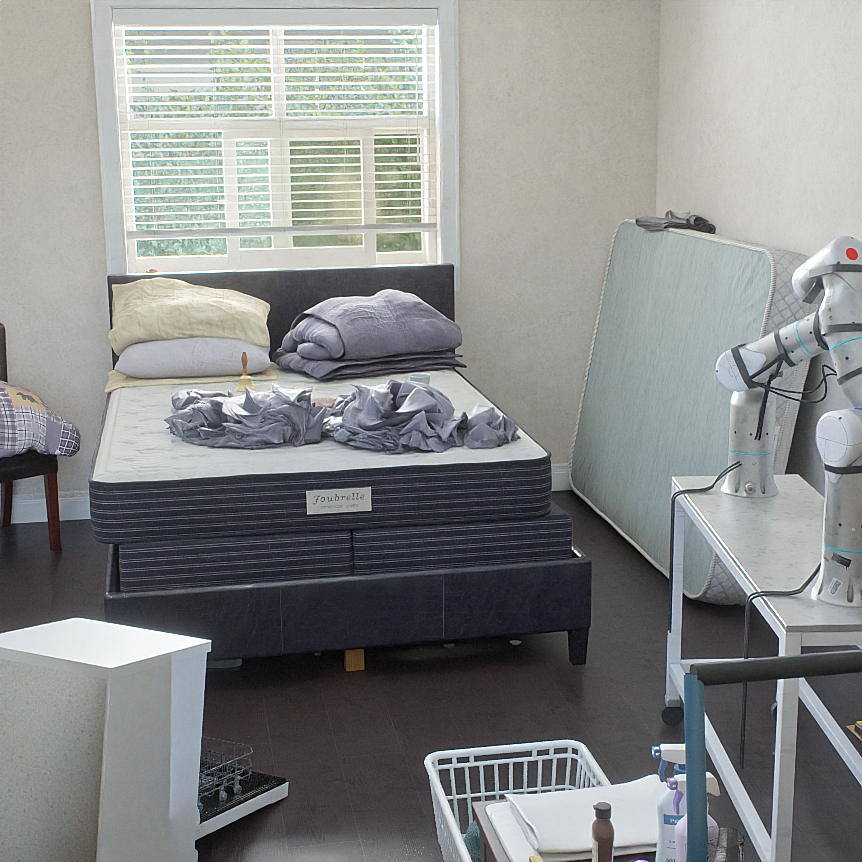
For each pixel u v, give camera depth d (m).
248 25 6.236
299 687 4.588
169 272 6.331
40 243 6.267
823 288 3.139
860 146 4.702
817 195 5.036
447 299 6.551
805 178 5.125
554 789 3.566
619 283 6.520
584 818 2.738
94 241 6.307
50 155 6.194
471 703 4.446
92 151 6.222
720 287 5.361
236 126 6.407
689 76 6.217
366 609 4.524
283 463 4.508
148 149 6.293
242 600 4.436
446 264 6.524
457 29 6.374
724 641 4.940
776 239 5.400
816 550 3.409
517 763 4.031
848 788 3.857
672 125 6.460
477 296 6.678
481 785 3.531
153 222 6.365
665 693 4.504
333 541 4.526
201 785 3.570
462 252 6.619
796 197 5.207
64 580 5.686
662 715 4.254
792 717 2.961
